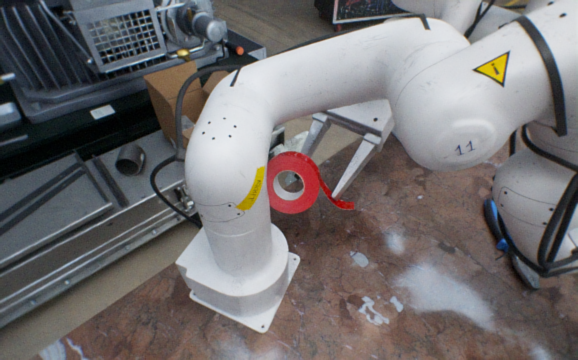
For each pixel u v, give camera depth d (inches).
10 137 56.24
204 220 12.53
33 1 52.60
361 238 20.69
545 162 10.18
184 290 18.19
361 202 22.89
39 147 58.86
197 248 16.75
